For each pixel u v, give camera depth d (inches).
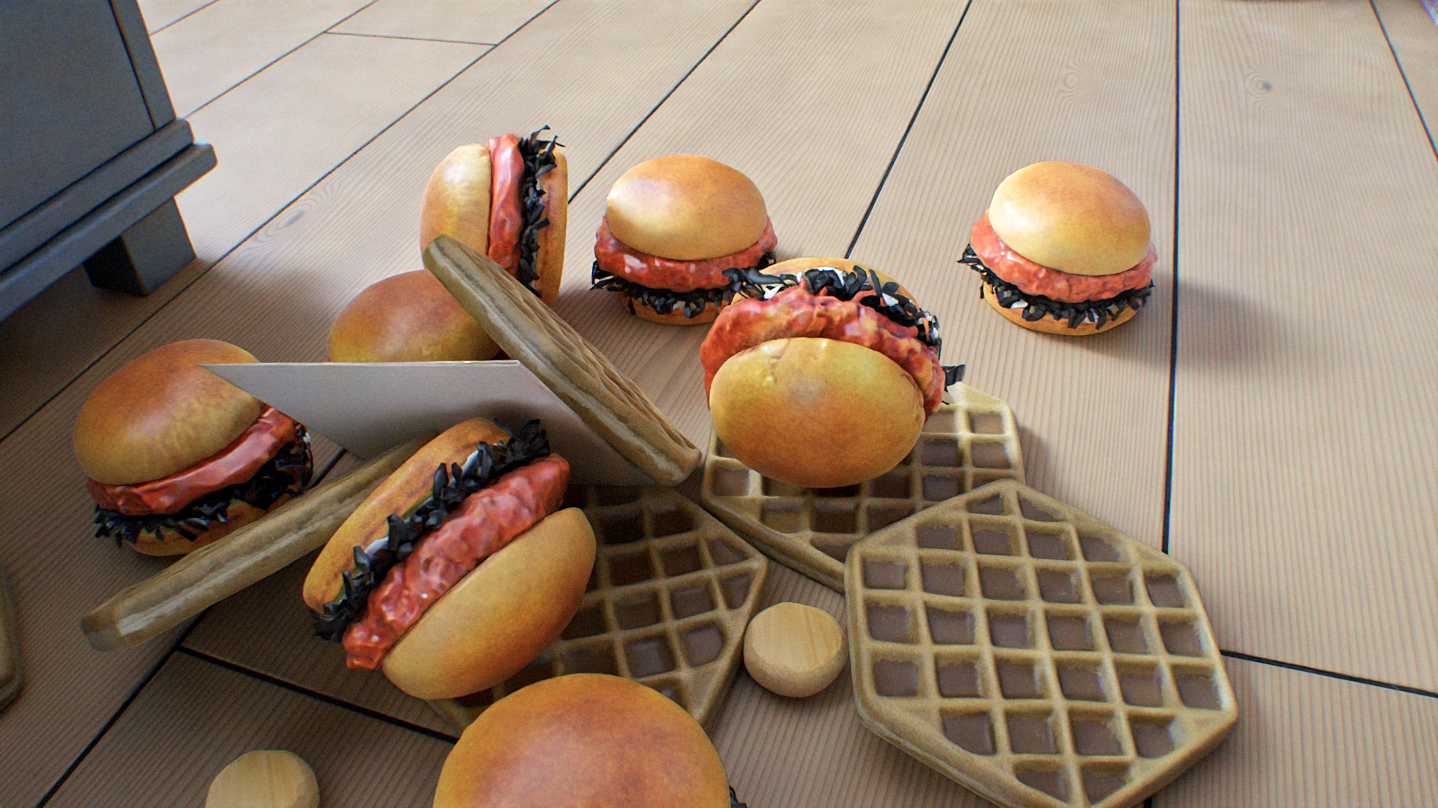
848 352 19.95
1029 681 18.62
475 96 41.18
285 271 31.64
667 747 14.98
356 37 47.04
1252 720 18.91
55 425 26.26
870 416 20.17
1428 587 21.11
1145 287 28.32
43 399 27.12
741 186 28.24
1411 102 39.68
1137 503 23.32
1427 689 19.21
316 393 19.37
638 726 15.10
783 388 19.98
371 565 16.17
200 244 33.12
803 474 21.39
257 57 45.77
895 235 32.22
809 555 21.52
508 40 45.80
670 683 19.29
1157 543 22.38
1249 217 32.82
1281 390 26.19
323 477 24.65
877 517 22.54
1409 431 24.87
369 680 20.11
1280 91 40.38
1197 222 32.60
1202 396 26.09
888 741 17.82
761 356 20.20
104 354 28.72
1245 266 30.63
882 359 20.17
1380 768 17.99
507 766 14.44
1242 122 38.18
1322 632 20.37
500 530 16.62
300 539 16.57
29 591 21.89
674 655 19.70
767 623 19.92
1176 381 26.58
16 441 25.79
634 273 27.66
